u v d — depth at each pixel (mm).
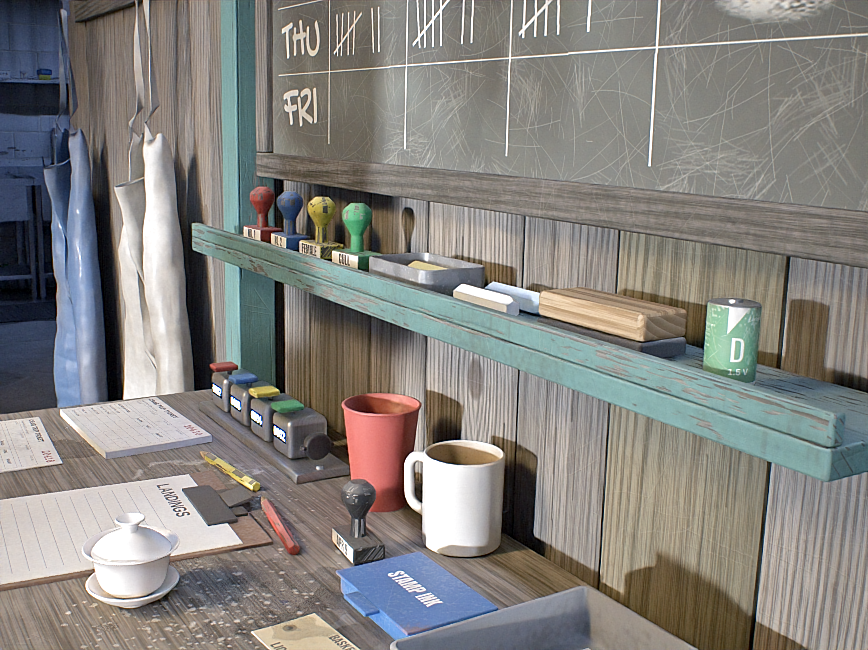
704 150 744
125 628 831
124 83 2219
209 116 1762
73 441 1307
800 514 738
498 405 1067
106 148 2407
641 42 790
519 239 1010
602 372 700
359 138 1212
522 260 1013
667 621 870
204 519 1042
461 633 754
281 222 1525
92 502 1088
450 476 965
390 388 1270
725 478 799
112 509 1070
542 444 1006
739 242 709
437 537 985
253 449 1284
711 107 735
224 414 1401
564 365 731
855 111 632
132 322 1946
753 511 777
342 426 1401
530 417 1020
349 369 1366
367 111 1189
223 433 1355
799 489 737
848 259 633
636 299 784
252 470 1215
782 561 756
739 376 638
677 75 761
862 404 630
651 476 873
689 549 840
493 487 977
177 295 1787
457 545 978
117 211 2361
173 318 1785
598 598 805
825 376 709
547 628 802
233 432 1343
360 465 1084
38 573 915
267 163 1434
